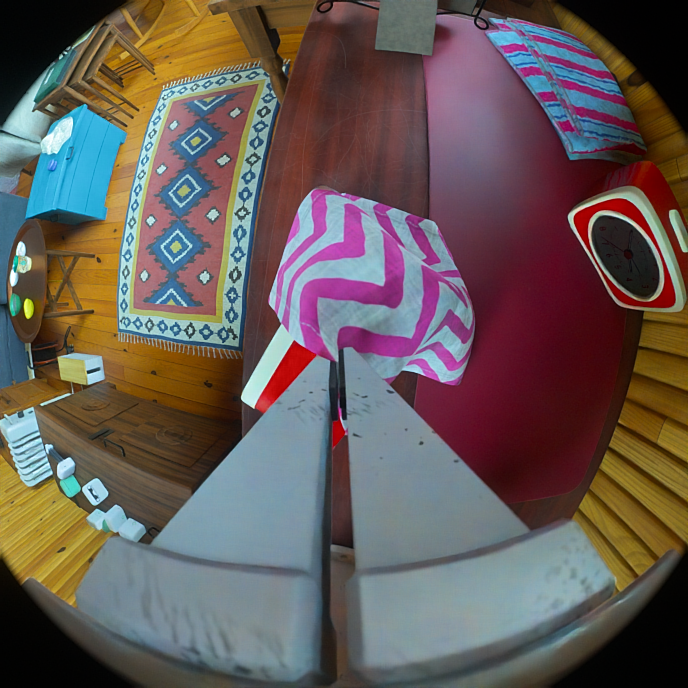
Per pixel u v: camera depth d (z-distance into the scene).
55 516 0.656
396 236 0.190
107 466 0.639
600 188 0.128
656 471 0.130
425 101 0.168
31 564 0.361
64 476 0.611
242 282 1.004
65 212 0.765
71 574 0.455
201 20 0.751
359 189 0.187
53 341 1.161
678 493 0.095
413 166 0.180
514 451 0.209
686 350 0.121
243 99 0.866
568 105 0.135
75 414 0.752
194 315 1.042
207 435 0.908
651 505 0.121
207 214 0.968
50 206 0.650
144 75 0.840
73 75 0.433
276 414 0.058
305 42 0.161
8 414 0.713
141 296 1.048
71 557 0.524
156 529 0.659
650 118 0.106
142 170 0.946
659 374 0.154
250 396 0.129
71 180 0.706
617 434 0.199
